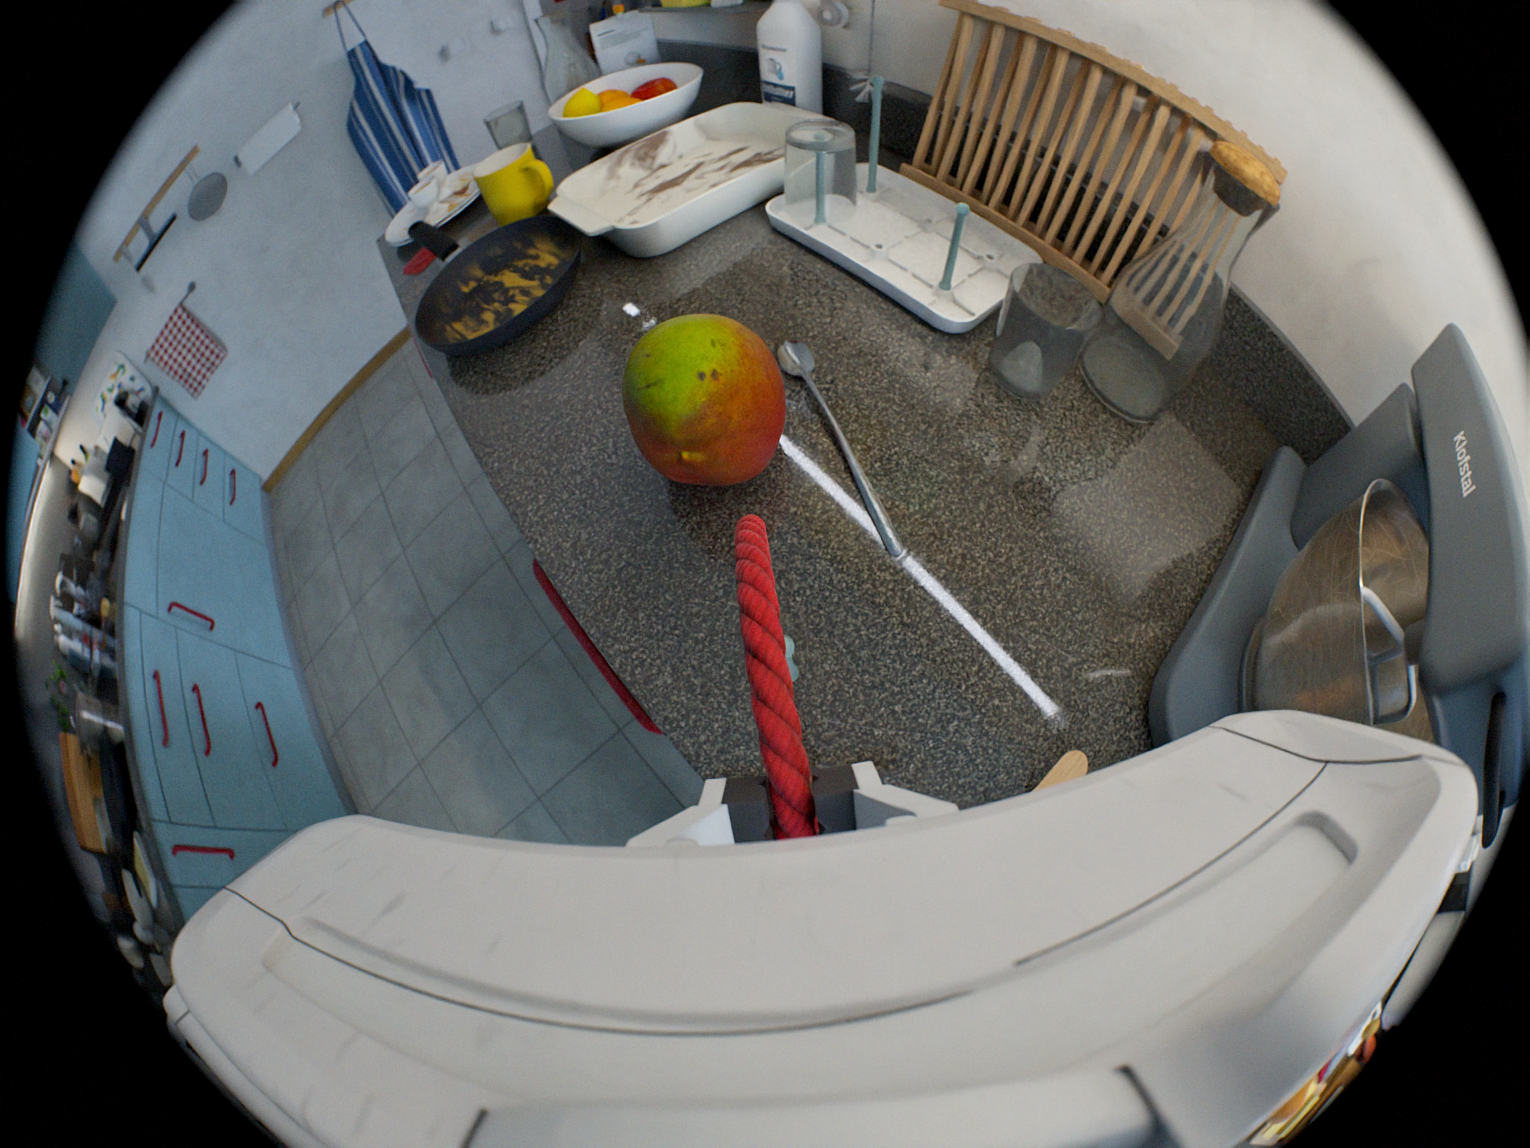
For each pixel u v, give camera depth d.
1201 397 0.392
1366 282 0.169
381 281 1.456
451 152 1.234
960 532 0.355
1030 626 0.330
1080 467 0.369
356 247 1.248
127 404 0.568
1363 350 0.215
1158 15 0.153
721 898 0.058
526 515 0.377
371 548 1.413
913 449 0.379
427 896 0.051
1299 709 0.171
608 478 0.383
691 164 0.531
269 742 0.862
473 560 1.374
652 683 0.331
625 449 0.391
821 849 0.068
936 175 0.484
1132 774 0.067
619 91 0.529
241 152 0.472
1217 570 0.320
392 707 1.228
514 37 0.992
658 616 0.346
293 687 1.119
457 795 1.143
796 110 0.502
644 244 0.443
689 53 0.599
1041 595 0.337
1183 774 0.060
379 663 1.276
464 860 0.063
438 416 1.575
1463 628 0.054
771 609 0.129
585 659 1.266
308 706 1.192
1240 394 0.389
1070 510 0.357
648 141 0.497
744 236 0.474
